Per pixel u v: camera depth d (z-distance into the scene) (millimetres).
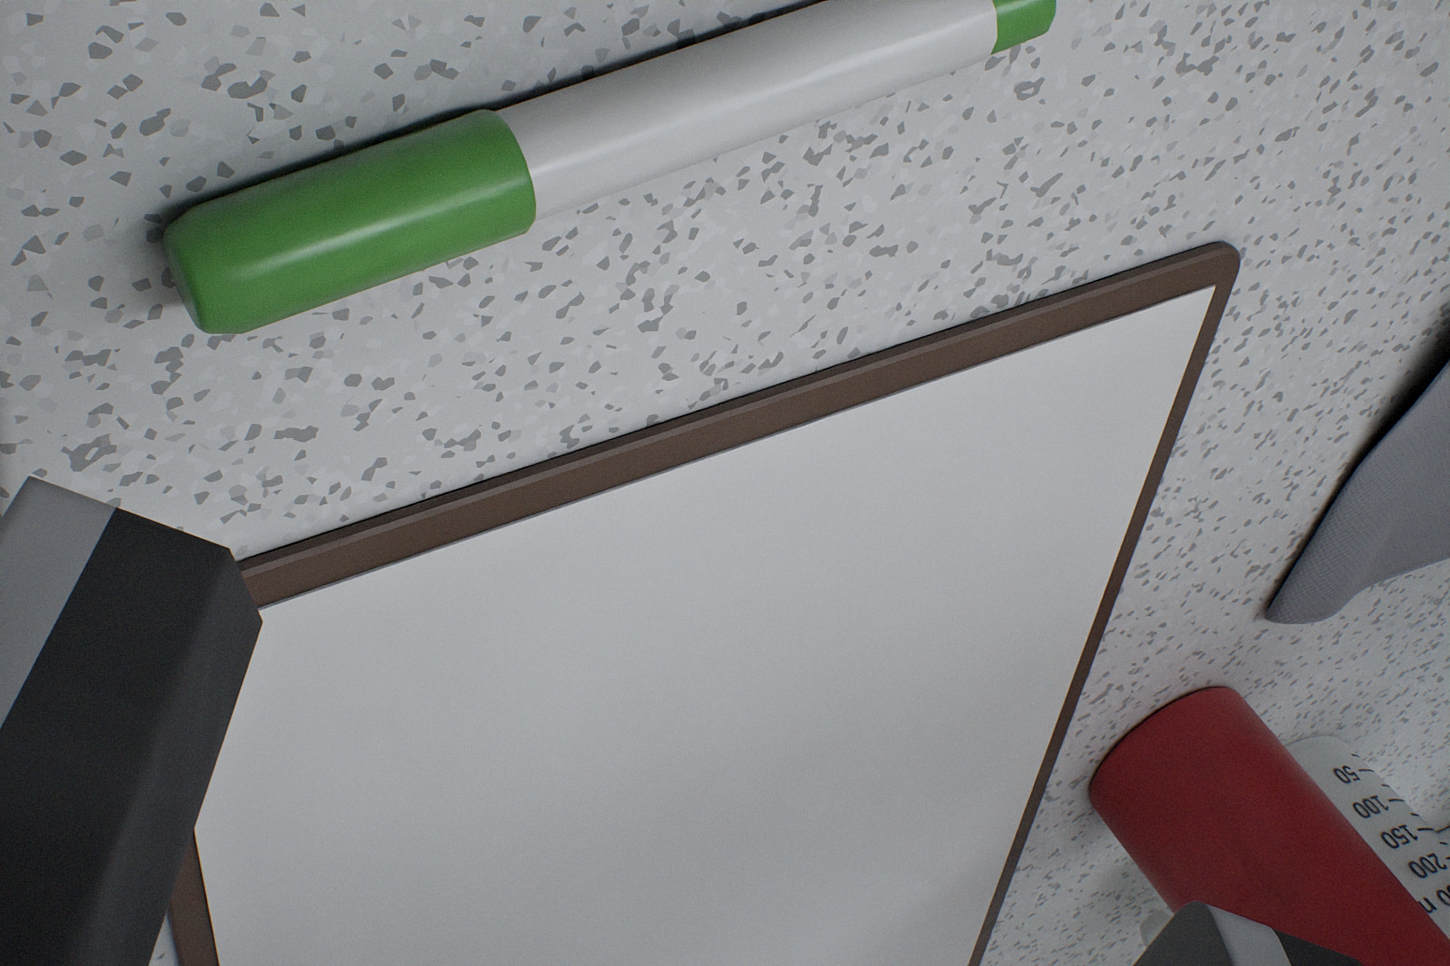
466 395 307
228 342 275
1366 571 526
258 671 321
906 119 315
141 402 274
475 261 288
